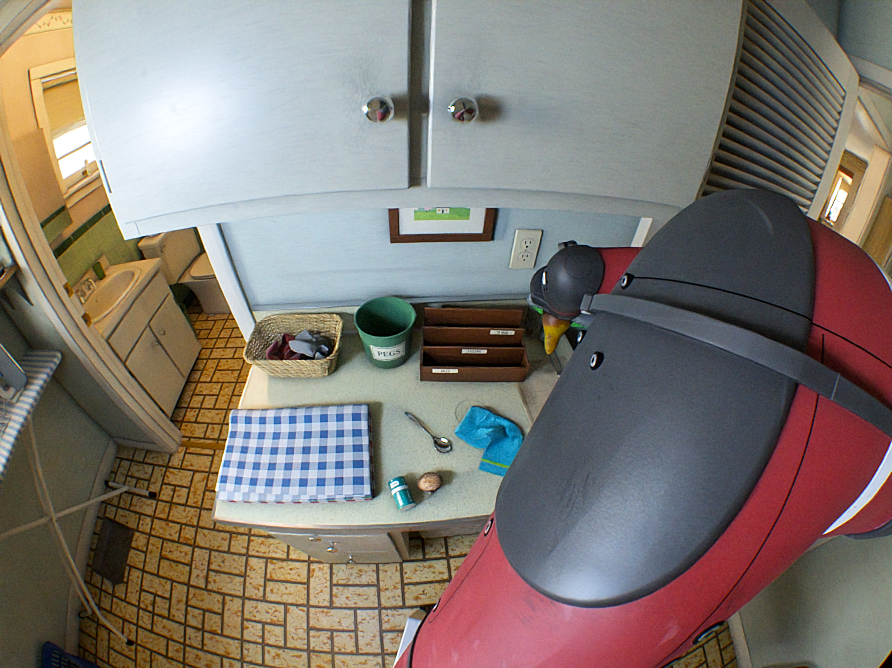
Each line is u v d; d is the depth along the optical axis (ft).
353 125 0.985
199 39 0.662
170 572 3.059
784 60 1.061
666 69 0.870
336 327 2.913
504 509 0.275
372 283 2.717
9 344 2.074
